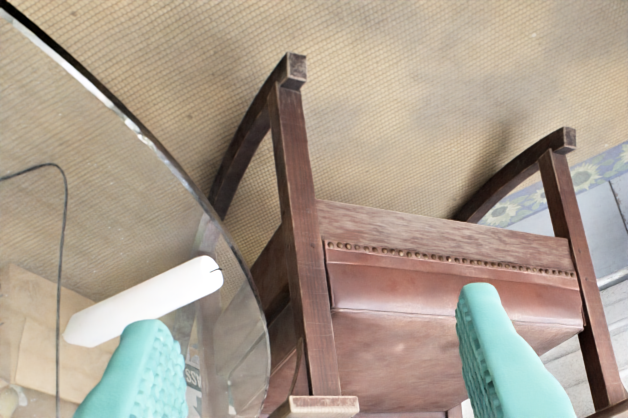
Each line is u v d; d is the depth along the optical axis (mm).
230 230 1594
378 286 1128
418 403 1593
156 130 1312
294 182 1108
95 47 1144
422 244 1213
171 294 484
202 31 1166
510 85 1434
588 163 1706
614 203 1886
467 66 1365
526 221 1857
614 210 1914
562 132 1435
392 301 1133
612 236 2023
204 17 1147
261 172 1467
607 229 1986
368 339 1188
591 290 1385
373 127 1438
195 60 1209
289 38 1218
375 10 1213
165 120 1298
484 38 1319
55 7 1073
